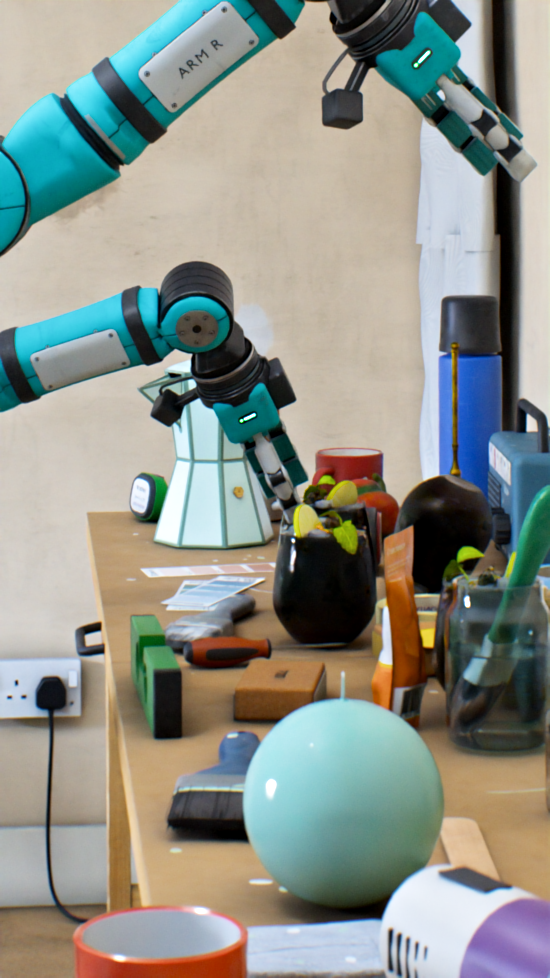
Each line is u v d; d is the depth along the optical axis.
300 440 4.022
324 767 1.434
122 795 3.028
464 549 2.008
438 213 3.406
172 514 2.808
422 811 1.443
